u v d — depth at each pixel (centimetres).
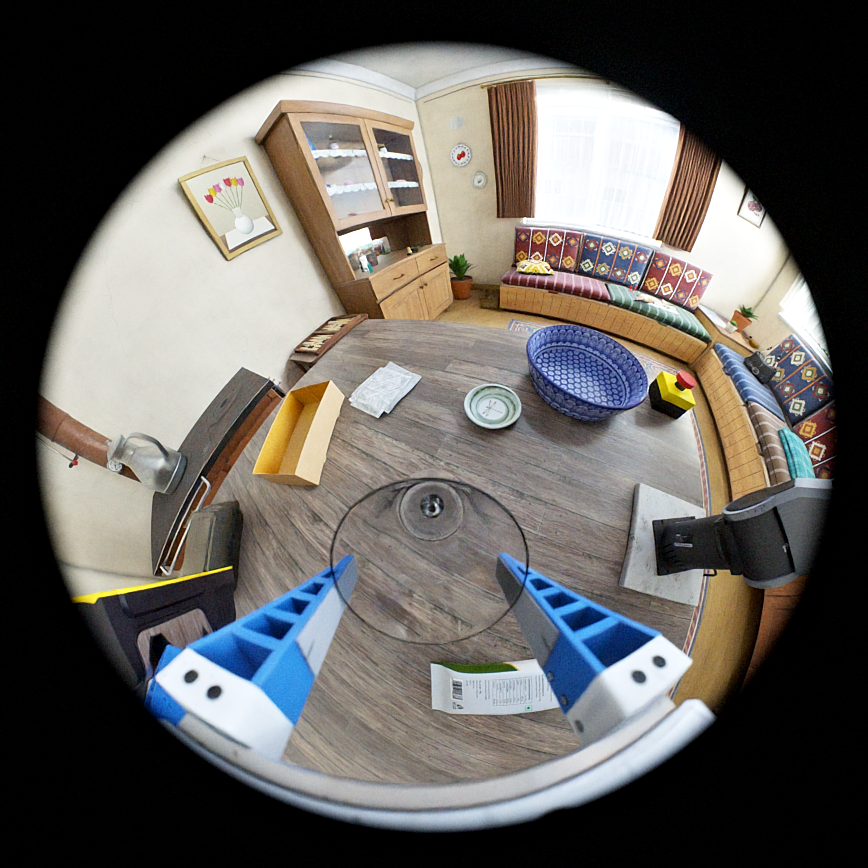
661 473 19.7
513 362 36.9
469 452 28.7
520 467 25.9
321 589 5.6
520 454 26.9
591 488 22.0
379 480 29.0
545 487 23.7
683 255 64.5
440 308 179.3
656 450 21.6
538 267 134.7
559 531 20.5
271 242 62.8
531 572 7.0
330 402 35.9
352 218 73.0
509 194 105.6
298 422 40.5
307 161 34.0
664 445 21.5
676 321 86.2
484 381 35.5
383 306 117.3
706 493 57.7
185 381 56.6
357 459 31.8
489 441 28.9
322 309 115.1
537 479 24.5
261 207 45.0
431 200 136.3
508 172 86.5
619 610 13.3
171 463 35.9
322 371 50.1
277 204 50.9
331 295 115.5
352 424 36.3
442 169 104.5
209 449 41.8
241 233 46.5
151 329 33.0
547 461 25.5
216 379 72.0
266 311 82.6
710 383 77.1
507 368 36.3
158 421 47.6
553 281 131.9
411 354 44.5
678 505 15.8
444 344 44.2
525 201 106.2
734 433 52.5
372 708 11.5
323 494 29.5
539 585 6.4
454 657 15.0
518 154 68.7
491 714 9.1
